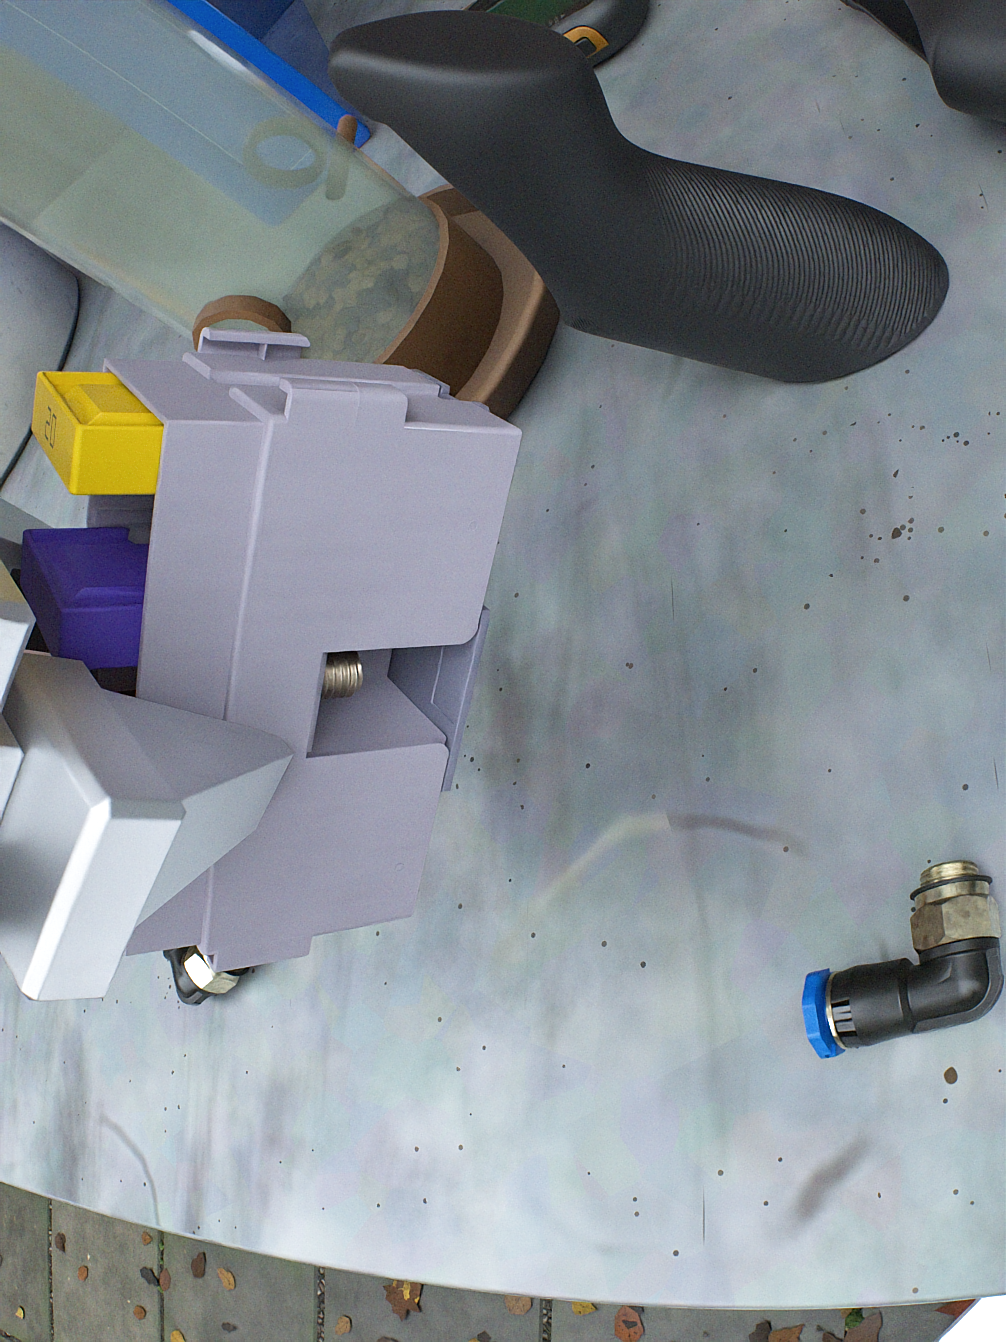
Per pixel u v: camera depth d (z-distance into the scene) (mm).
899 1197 155
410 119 166
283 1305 1267
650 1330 973
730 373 240
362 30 165
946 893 159
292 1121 242
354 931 251
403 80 161
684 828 207
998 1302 268
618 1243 182
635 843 213
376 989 241
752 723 206
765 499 222
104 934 113
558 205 181
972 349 202
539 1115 203
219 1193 248
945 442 200
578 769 228
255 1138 247
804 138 251
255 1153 245
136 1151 273
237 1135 251
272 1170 240
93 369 477
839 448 215
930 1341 796
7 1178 310
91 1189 280
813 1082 173
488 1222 201
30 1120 310
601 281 200
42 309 495
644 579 235
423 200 288
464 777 247
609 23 300
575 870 219
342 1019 244
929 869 164
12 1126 316
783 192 200
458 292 275
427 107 164
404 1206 214
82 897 108
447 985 229
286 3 459
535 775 234
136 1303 1438
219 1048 266
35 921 110
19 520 168
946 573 191
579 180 179
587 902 215
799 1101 173
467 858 238
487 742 246
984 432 195
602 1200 188
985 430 195
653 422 249
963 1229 146
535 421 274
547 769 233
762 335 212
